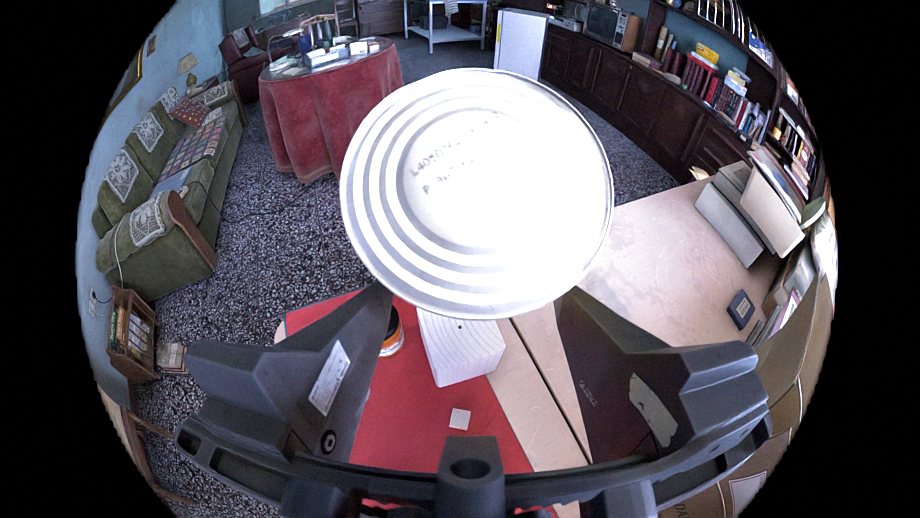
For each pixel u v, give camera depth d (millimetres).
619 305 521
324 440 72
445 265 76
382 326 115
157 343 1100
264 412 56
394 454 369
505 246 76
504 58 2589
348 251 1532
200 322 1224
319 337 80
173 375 1017
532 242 77
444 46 3959
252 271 1436
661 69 1862
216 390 55
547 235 77
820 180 714
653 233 637
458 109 84
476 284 75
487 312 74
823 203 269
